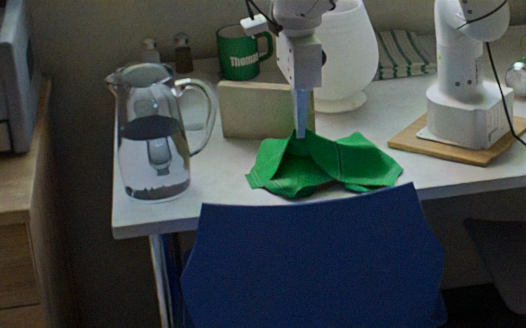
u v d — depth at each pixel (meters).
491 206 3.028
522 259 2.460
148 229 2.094
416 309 2.151
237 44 2.580
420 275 2.112
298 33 2.093
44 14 2.642
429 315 2.179
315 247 2.026
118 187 2.206
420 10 2.804
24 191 2.205
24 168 2.287
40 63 2.680
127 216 2.110
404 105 2.479
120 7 2.669
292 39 2.087
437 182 2.181
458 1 2.108
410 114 2.440
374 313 2.122
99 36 2.683
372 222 2.027
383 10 2.787
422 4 2.800
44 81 2.656
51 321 2.346
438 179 2.191
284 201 2.138
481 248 2.472
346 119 2.429
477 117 2.248
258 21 2.083
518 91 2.488
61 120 2.736
